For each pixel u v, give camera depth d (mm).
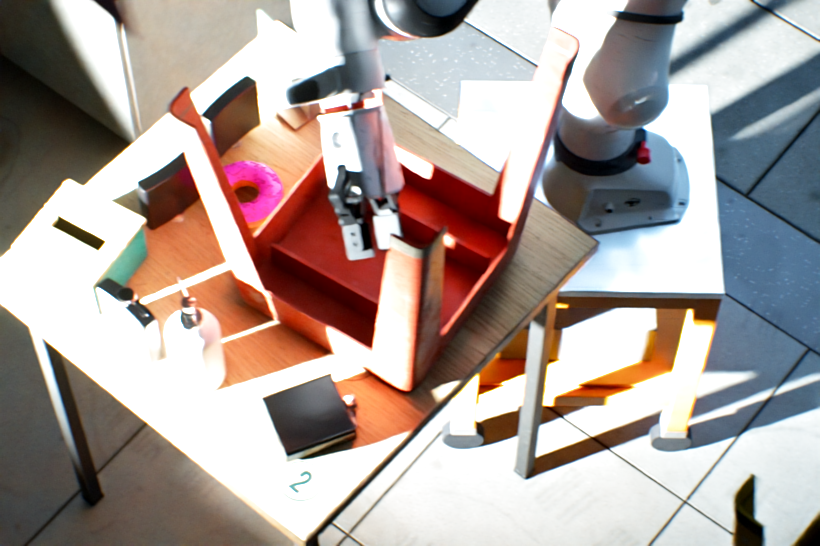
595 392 3245
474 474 3396
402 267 2315
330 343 2665
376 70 2291
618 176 2945
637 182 2959
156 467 3398
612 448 3423
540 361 3038
